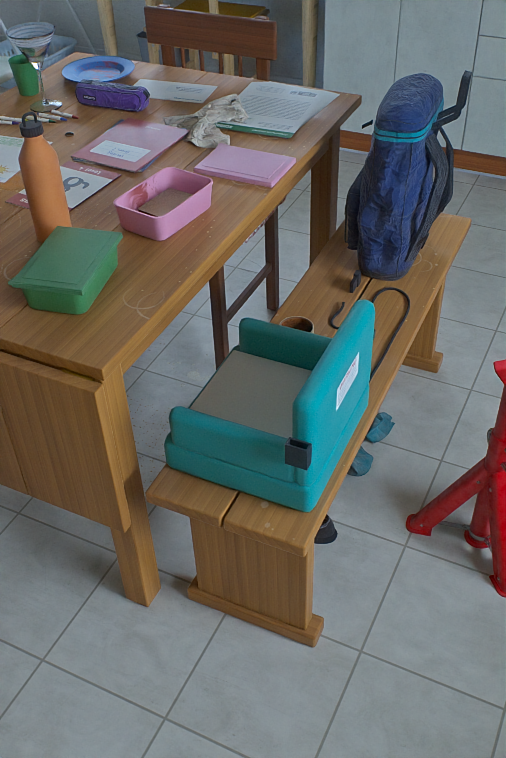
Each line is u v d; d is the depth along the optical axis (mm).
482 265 2830
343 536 1968
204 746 1594
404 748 1578
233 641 1764
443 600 1824
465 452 2163
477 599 1823
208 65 4178
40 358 1356
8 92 2193
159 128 1964
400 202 1837
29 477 1564
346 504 2043
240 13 3560
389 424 2240
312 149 1885
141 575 1754
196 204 1628
